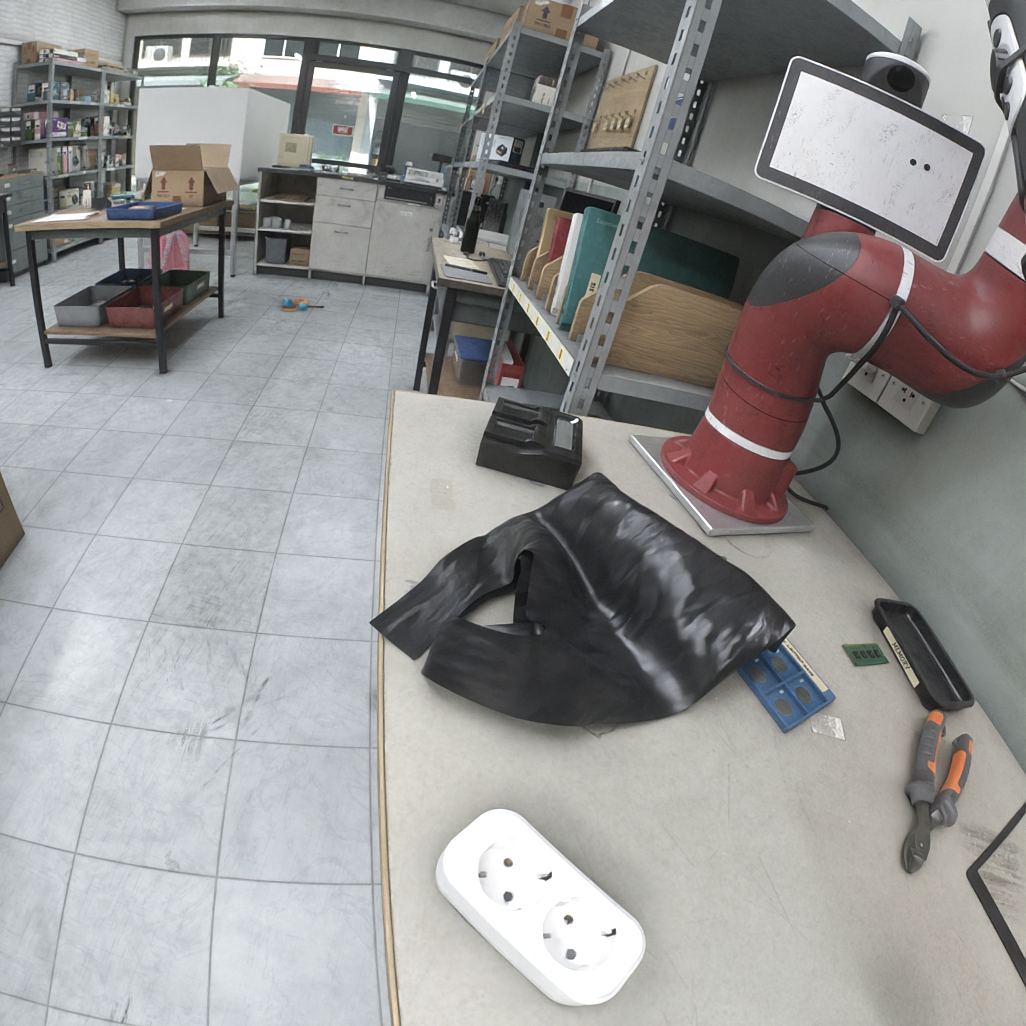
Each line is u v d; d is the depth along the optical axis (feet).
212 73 12.831
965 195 1.211
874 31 1.478
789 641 1.479
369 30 13.101
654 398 2.725
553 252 3.692
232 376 7.121
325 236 11.736
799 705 1.270
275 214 12.517
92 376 6.224
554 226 3.657
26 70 7.260
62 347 6.744
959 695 1.403
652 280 2.773
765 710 1.256
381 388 7.846
